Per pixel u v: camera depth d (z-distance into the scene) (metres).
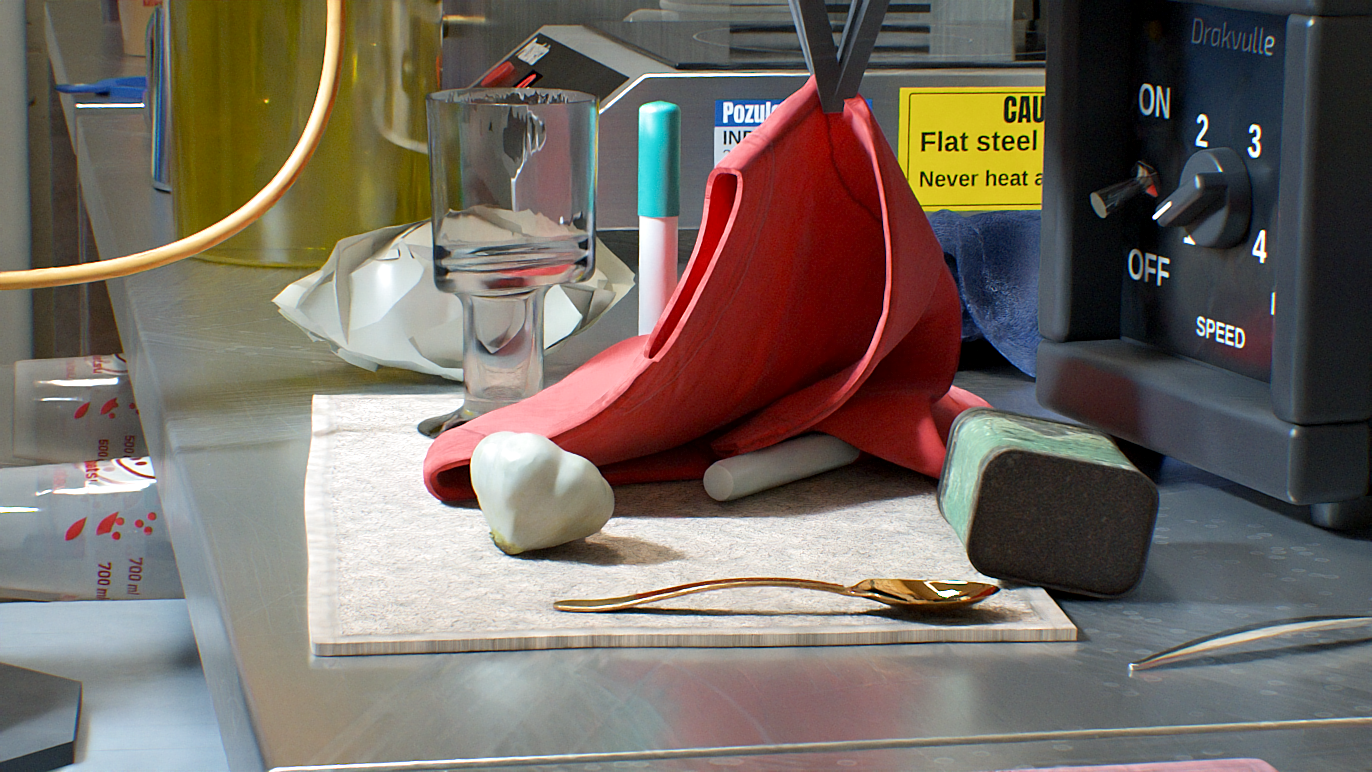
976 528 1.107
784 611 1.076
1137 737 0.956
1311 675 1.024
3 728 1.321
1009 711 0.981
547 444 1.134
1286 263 1.189
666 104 1.338
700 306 1.220
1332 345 1.189
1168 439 1.273
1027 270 1.535
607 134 1.793
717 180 1.250
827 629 1.054
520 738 0.948
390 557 1.142
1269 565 1.164
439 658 1.031
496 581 1.110
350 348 1.461
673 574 1.123
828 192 1.292
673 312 1.236
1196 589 1.128
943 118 1.827
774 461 1.240
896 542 1.173
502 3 2.277
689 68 1.816
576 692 0.995
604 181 1.797
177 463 1.315
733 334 1.248
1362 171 1.182
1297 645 1.058
